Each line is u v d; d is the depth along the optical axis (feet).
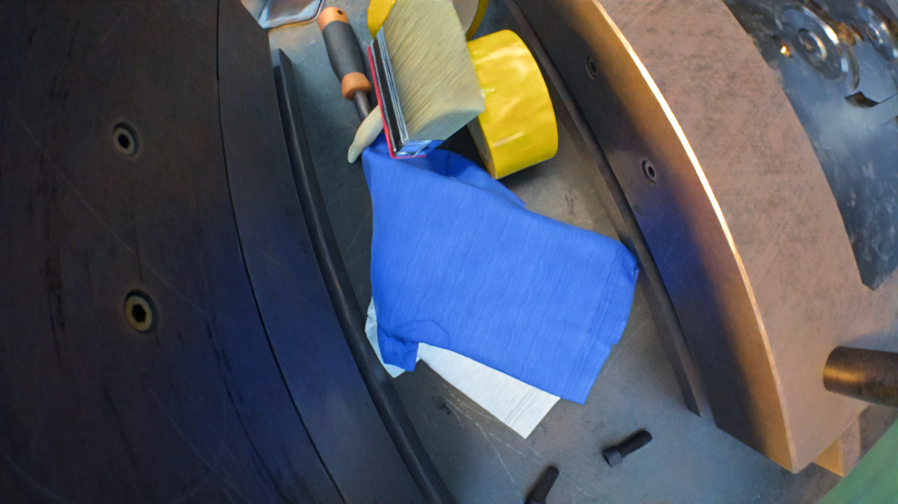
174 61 0.435
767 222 0.550
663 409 1.016
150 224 0.337
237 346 0.448
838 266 0.545
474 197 0.988
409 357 0.990
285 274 0.681
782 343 0.526
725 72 0.582
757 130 0.570
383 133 1.005
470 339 0.998
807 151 0.570
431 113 0.660
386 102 0.776
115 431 0.185
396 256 0.964
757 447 0.634
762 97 0.579
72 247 0.197
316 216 0.965
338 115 1.099
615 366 1.030
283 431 0.461
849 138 0.580
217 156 0.546
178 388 0.299
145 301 0.299
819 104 0.586
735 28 0.598
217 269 0.465
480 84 0.698
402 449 0.893
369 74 1.118
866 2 0.674
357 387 0.785
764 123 0.572
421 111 0.683
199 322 0.384
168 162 0.398
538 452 0.995
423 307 0.967
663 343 1.040
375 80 0.799
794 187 0.560
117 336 0.235
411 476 0.805
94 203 0.240
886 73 0.618
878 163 0.578
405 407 1.002
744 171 0.559
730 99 0.575
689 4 0.600
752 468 0.992
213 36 0.586
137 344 0.261
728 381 0.702
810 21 0.651
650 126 0.641
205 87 0.537
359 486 0.575
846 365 0.467
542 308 1.013
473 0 0.985
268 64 0.897
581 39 0.725
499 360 1.004
